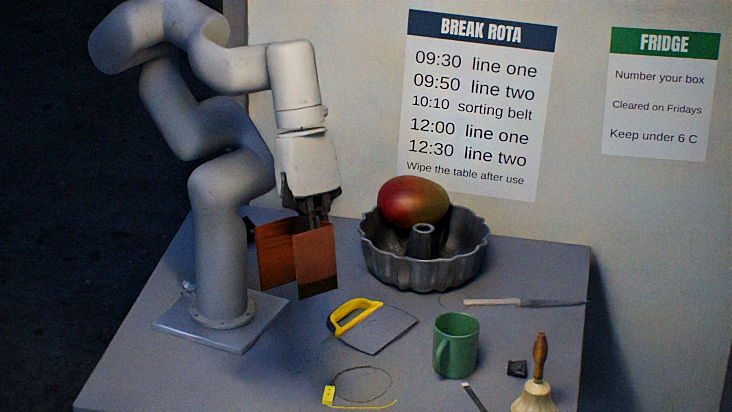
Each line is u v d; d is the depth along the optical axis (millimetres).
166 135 2545
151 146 4946
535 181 3005
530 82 2904
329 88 2995
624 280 3076
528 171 2998
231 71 2215
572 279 2846
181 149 2533
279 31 2956
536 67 2887
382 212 2840
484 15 2856
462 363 2517
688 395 3180
